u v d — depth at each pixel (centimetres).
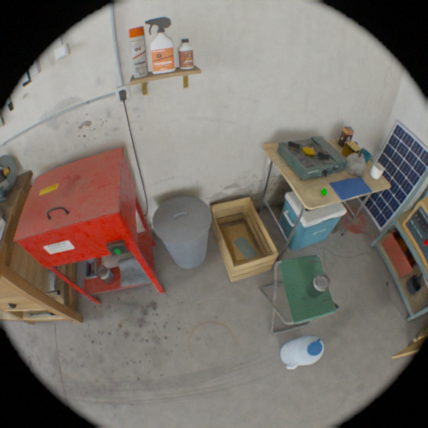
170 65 70.8
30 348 96.0
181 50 67.9
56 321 117.0
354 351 106.5
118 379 98.3
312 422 77.0
